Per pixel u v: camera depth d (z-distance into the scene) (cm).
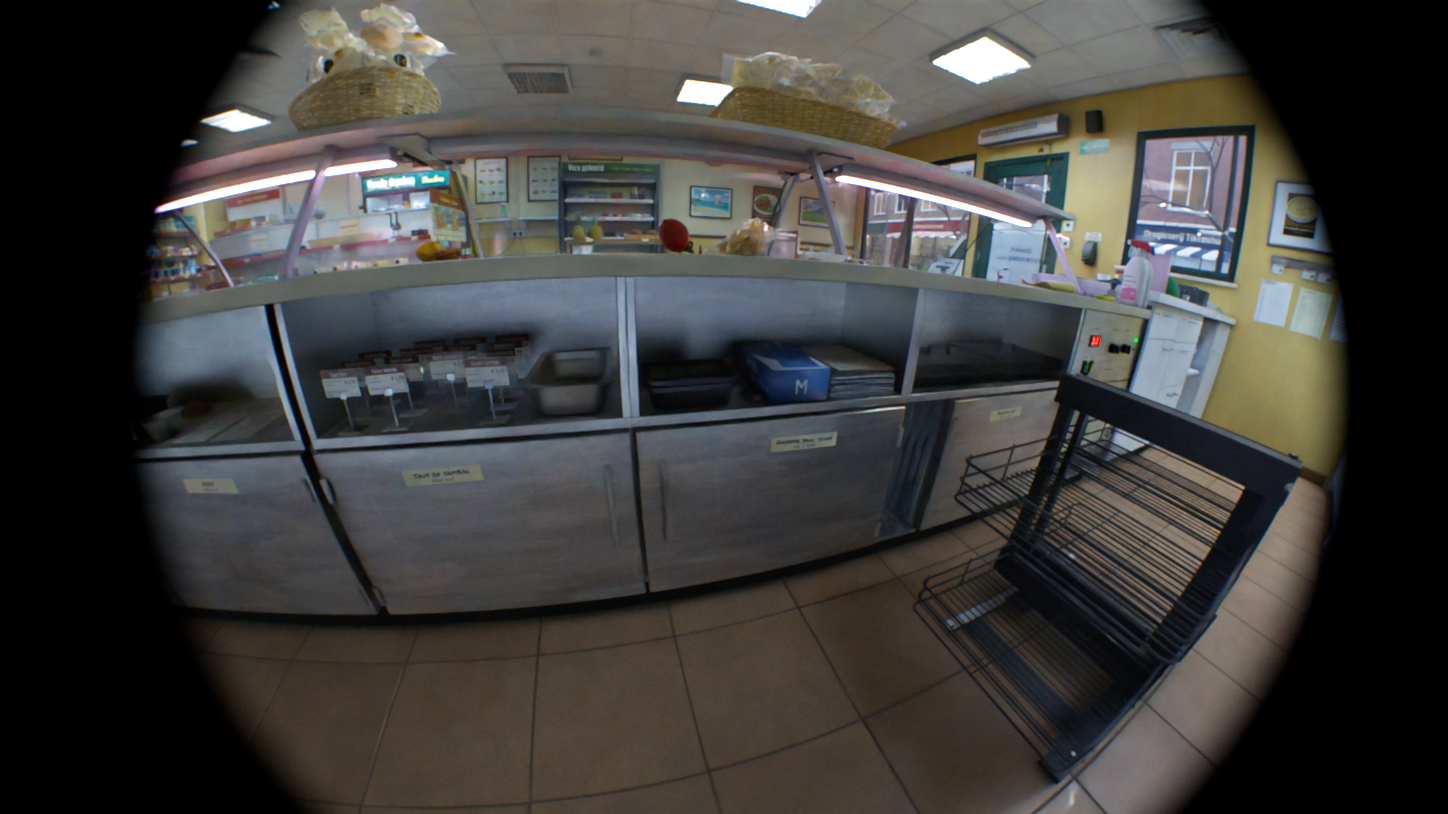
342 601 58.6
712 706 65.9
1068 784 43.8
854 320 100.1
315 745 40.1
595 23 231.6
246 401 60.7
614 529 67.8
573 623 81.9
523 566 69.3
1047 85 249.8
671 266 58.5
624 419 66.9
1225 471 43.8
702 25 243.1
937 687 68.3
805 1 199.8
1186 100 168.8
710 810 47.2
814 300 100.9
